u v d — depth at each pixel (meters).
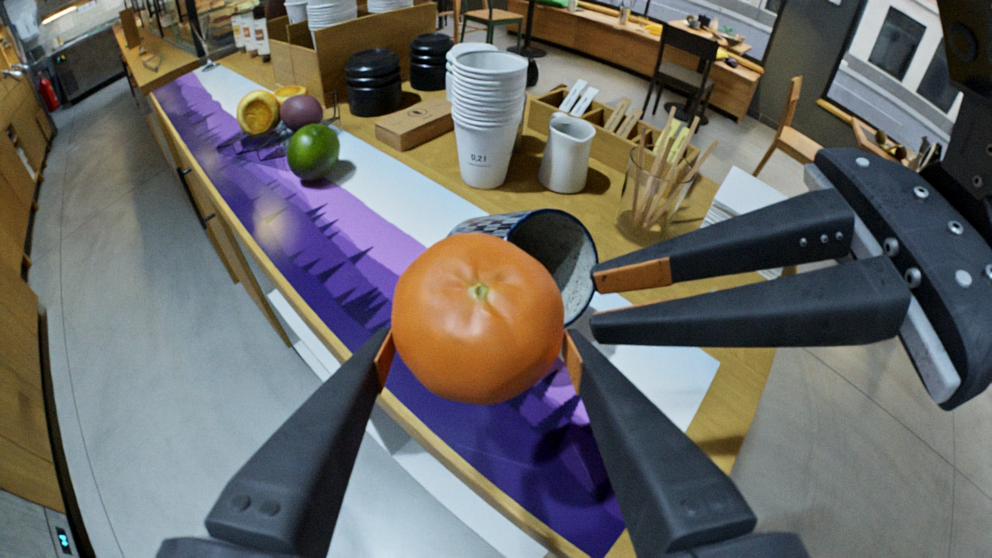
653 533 0.066
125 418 0.998
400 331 0.132
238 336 1.308
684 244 0.132
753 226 0.123
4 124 1.327
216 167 0.498
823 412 1.280
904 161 1.451
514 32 3.992
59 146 2.377
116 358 1.140
